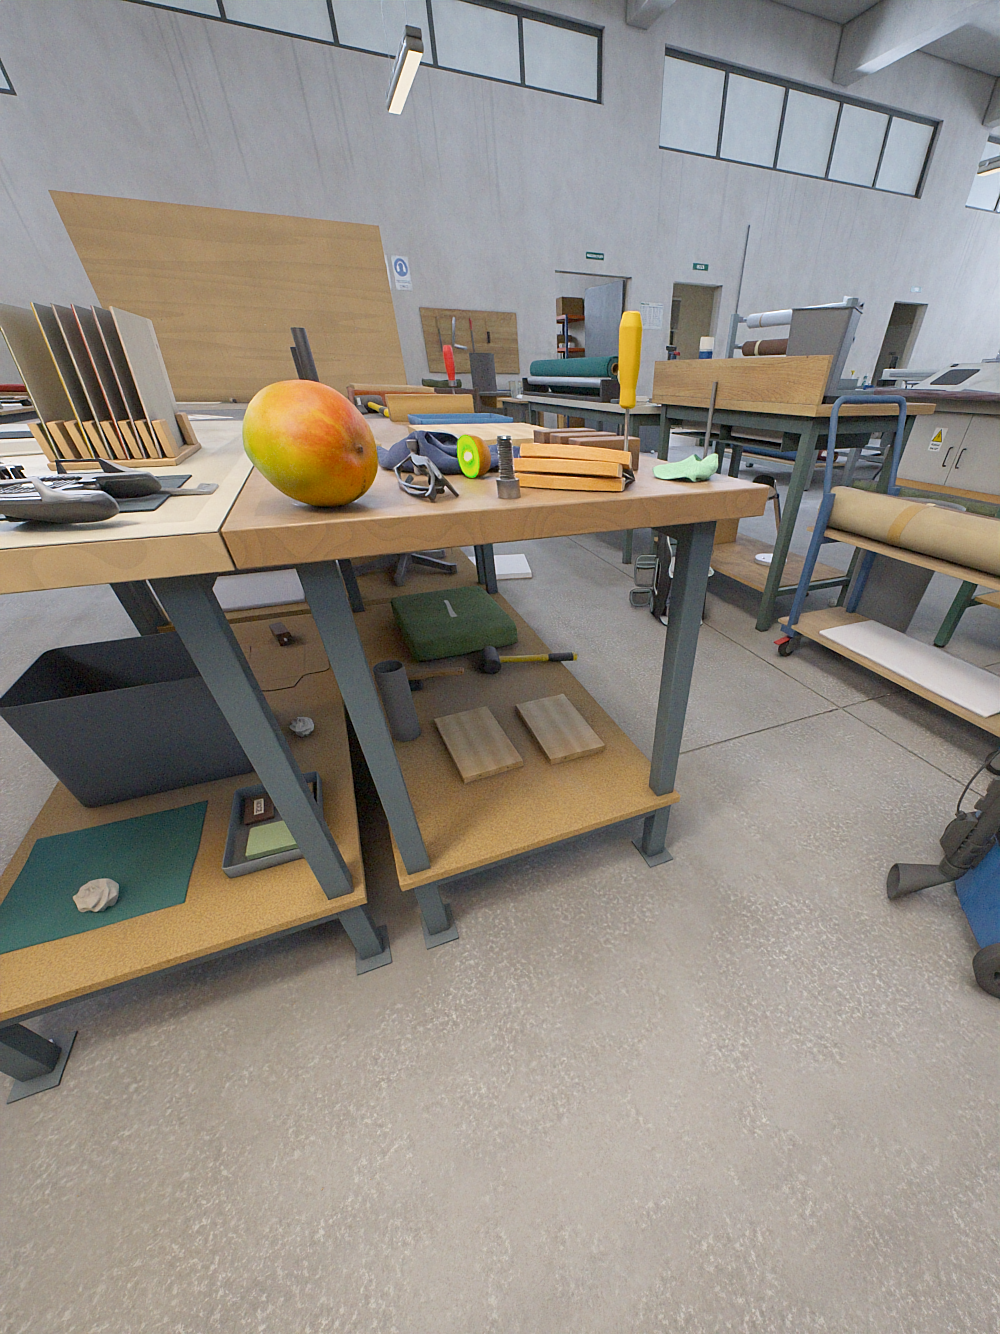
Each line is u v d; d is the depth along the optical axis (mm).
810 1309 649
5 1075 854
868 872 1226
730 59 6101
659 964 1028
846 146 7201
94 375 759
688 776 1514
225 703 620
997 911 952
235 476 726
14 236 4778
